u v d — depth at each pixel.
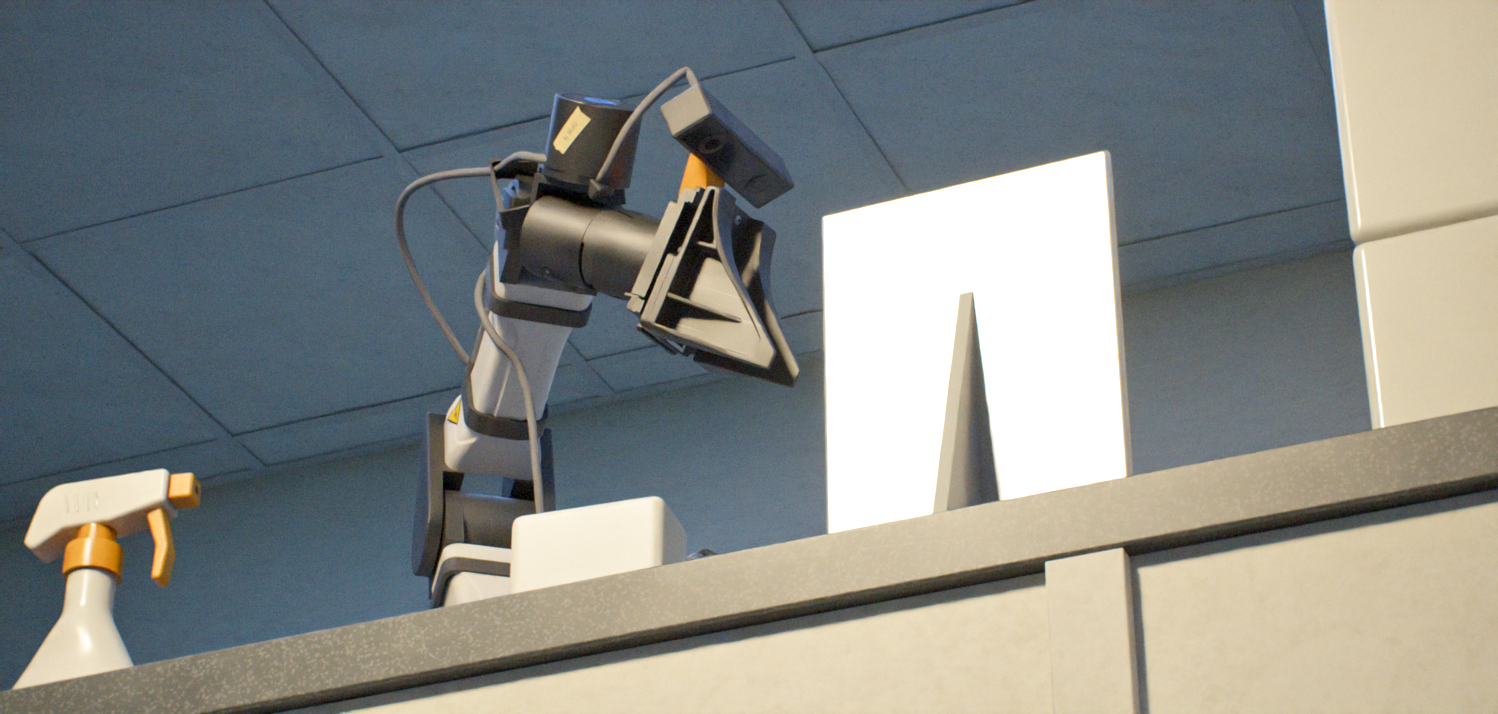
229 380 5.183
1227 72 4.502
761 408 5.121
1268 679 1.441
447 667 1.594
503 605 1.599
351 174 4.691
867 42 4.433
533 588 1.664
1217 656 1.456
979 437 1.701
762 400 5.127
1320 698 1.428
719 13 4.383
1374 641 1.431
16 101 4.544
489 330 2.283
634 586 1.576
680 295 2.107
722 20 4.396
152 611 5.376
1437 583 1.433
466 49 4.450
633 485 5.140
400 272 4.924
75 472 5.416
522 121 4.592
